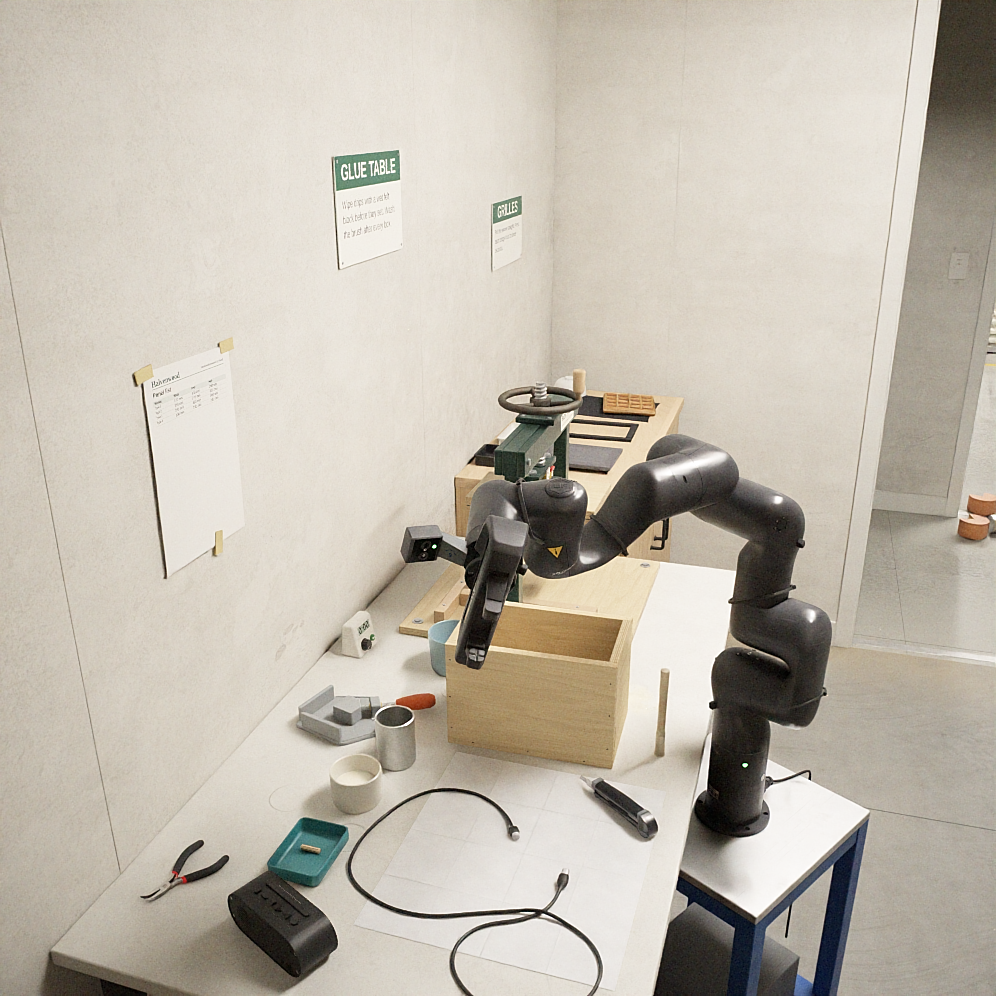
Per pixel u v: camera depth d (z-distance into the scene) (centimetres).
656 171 311.2
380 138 193.4
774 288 313.0
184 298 138.4
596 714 156.6
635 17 297.1
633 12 296.7
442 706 176.7
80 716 126.6
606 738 157.8
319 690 181.7
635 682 183.8
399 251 208.4
